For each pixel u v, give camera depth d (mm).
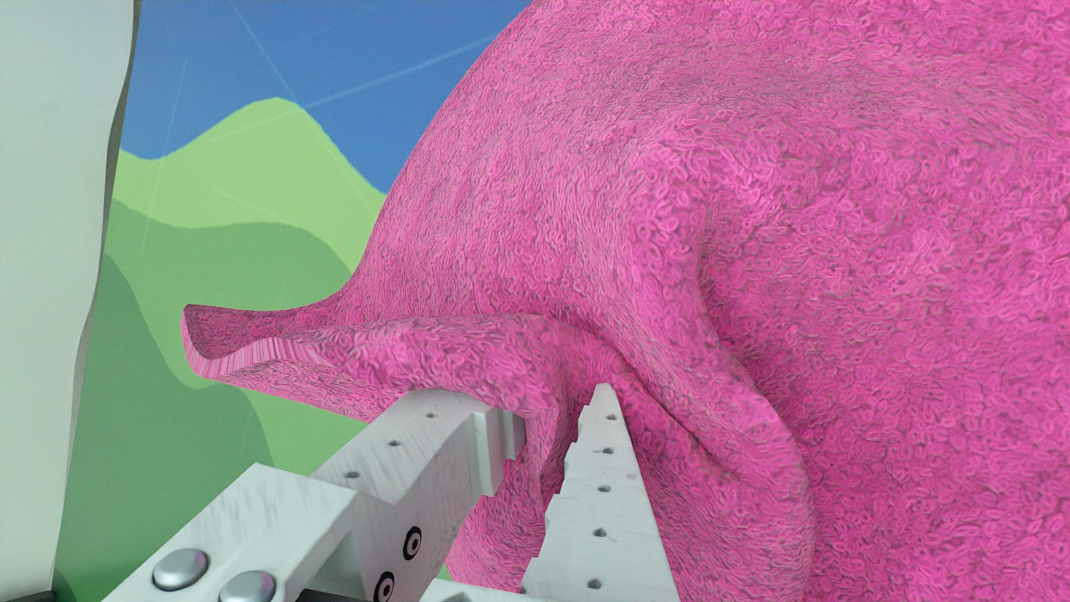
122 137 369
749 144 144
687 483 144
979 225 152
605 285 152
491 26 240
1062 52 153
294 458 298
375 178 270
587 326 162
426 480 128
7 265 353
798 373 169
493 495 151
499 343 142
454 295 187
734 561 147
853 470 174
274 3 301
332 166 283
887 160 147
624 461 130
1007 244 153
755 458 143
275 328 232
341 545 110
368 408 184
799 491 140
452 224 194
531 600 95
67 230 369
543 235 167
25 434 387
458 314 186
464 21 246
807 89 162
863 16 173
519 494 158
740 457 145
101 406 384
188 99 336
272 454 306
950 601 165
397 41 263
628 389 152
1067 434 153
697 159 143
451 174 204
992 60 159
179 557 97
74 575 402
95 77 358
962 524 164
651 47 191
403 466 128
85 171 372
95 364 387
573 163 162
